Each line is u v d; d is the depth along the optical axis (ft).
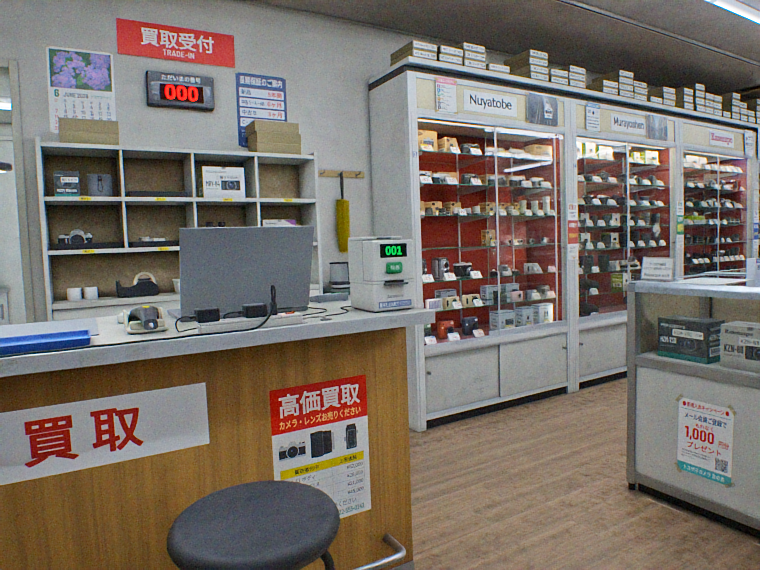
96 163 8.457
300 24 10.152
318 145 10.458
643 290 7.081
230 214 9.604
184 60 9.091
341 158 10.725
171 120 9.044
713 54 13.153
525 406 11.472
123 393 4.036
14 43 7.824
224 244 4.588
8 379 3.646
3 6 7.723
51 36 8.069
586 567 5.715
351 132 10.814
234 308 4.825
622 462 8.388
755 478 5.992
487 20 10.862
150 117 8.870
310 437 4.855
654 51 12.895
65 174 7.755
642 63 13.797
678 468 6.819
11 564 3.686
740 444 6.123
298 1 9.719
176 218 9.130
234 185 9.020
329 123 10.557
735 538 6.088
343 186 10.569
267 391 4.629
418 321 4.844
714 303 8.331
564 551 6.039
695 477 6.624
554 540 6.276
